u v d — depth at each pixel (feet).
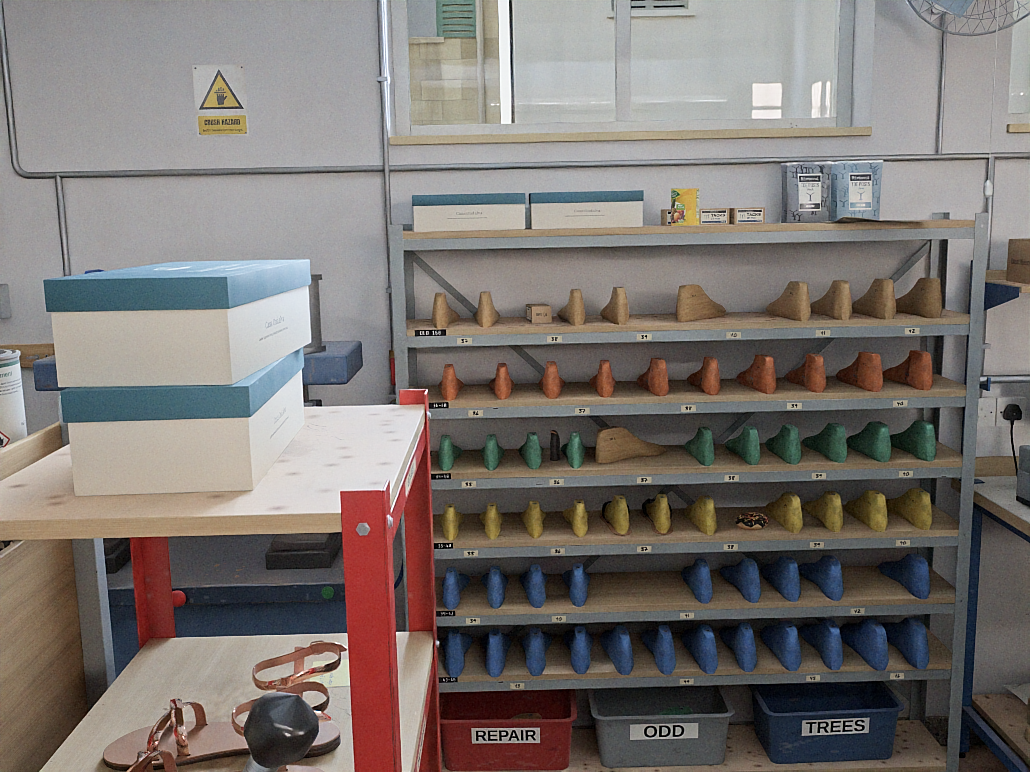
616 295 9.089
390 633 2.936
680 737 9.845
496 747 9.843
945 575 10.544
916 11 8.975
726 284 10.011
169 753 3.398
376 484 3.175
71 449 3.083
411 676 4.203
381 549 2.893
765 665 9.701
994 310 10.094
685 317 9.175
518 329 9.073
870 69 9.752
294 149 9.734
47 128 9.667
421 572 4.613
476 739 9.824
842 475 9.341
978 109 9.770
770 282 10.014
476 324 9.370
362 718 2.978
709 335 9.108
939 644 10.080
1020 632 10.661
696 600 9.609
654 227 8.944
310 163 9.758
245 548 9.030
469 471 9.315
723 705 10.078
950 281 10.040
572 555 9.428
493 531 9.432
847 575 10.172
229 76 9.606
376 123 9.706
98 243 9.852
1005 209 9.931
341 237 9.878
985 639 10.668
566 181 9.823
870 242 9.964
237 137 9.707
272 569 8.470
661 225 9.494
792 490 10.368
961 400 9.242
